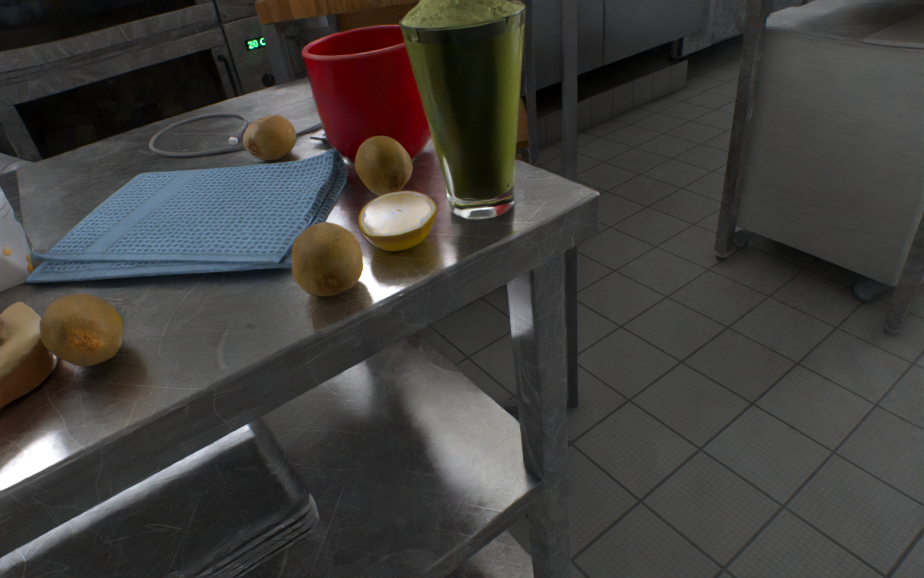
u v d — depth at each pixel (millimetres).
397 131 534
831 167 1520
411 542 640
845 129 1446
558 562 798
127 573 603
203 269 439
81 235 508
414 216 433
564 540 780
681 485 1240
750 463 1262
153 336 391
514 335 588
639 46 2788
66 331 336
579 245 2048
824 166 1535
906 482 1173
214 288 431
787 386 1424
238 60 1866
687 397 1434
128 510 670
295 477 665
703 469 1265
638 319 1691
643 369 1527
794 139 1571
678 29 2905
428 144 615
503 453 721
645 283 1826
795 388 1416
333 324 379
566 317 1290
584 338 1650
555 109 2756
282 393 374
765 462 1259
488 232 452
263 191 537
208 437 355
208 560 608
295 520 633
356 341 393
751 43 1488
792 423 1333
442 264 422
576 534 1178
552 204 476
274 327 383
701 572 1084
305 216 485
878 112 1364
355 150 544
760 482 1221
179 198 546
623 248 2001
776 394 1408
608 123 2933
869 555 1064
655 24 2791
